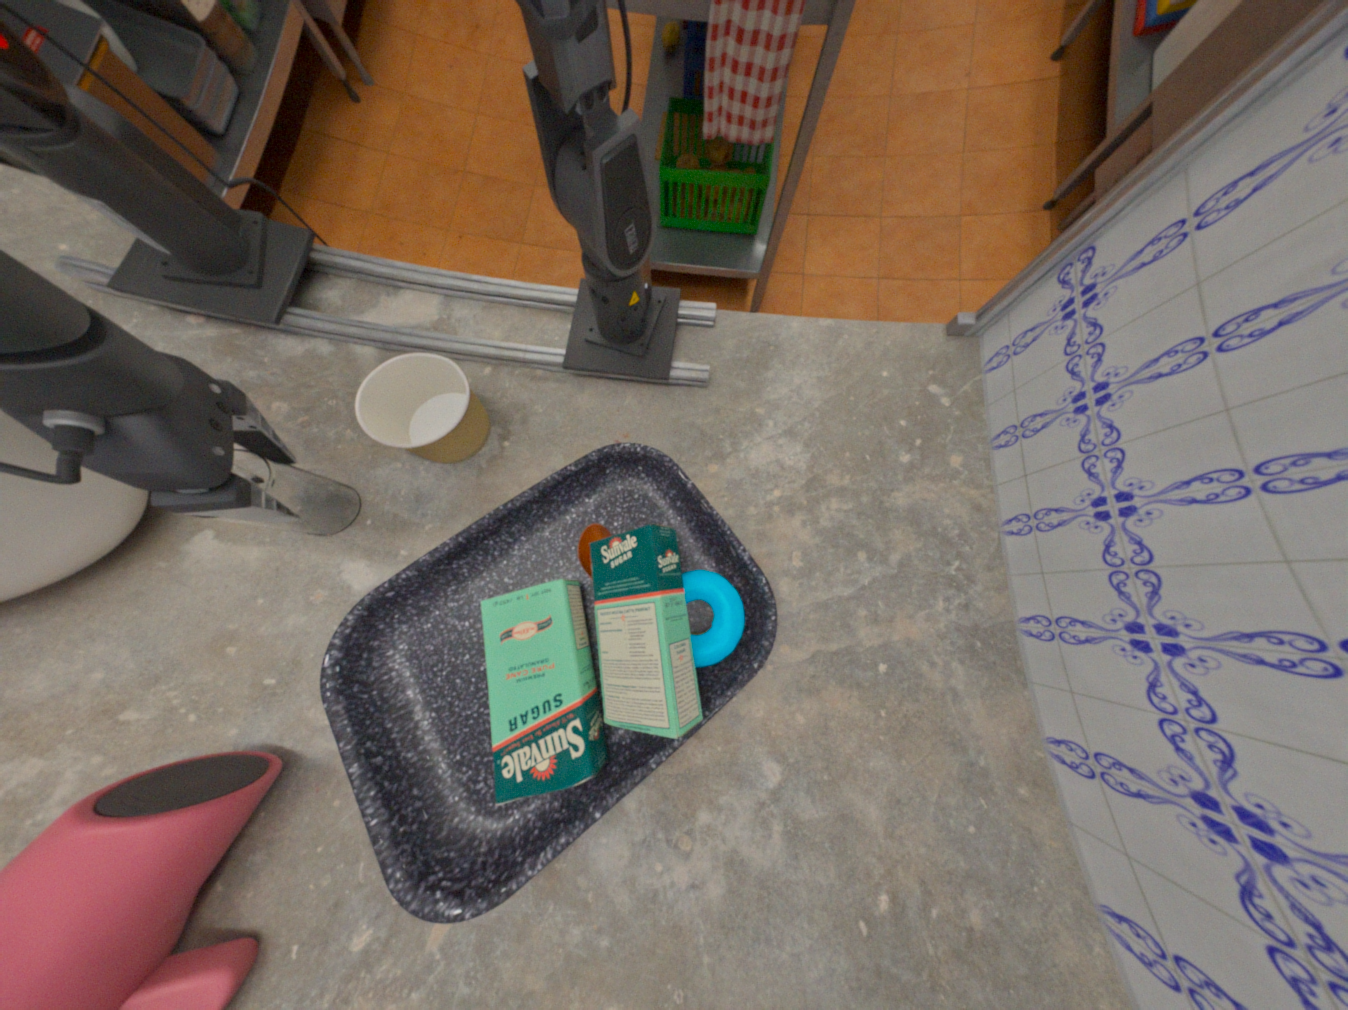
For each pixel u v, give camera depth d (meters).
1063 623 0.323
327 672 0.309
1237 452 0.258
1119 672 0.290
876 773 0.325
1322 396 0.240
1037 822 0.319
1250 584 0.247
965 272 1.550
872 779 0.323
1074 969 0.300
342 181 1.659
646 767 0.289
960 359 0.440
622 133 0.242
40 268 0.456
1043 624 0.336
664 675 0.265
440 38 1.873
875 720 0.335
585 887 0.303
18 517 0.319
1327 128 0.268
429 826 0.300
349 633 0.321
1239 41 1.217
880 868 0.308
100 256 0.463
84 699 0.346
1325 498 0.233
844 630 0.356
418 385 0.399
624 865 0.307
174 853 0.263
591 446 0.411
